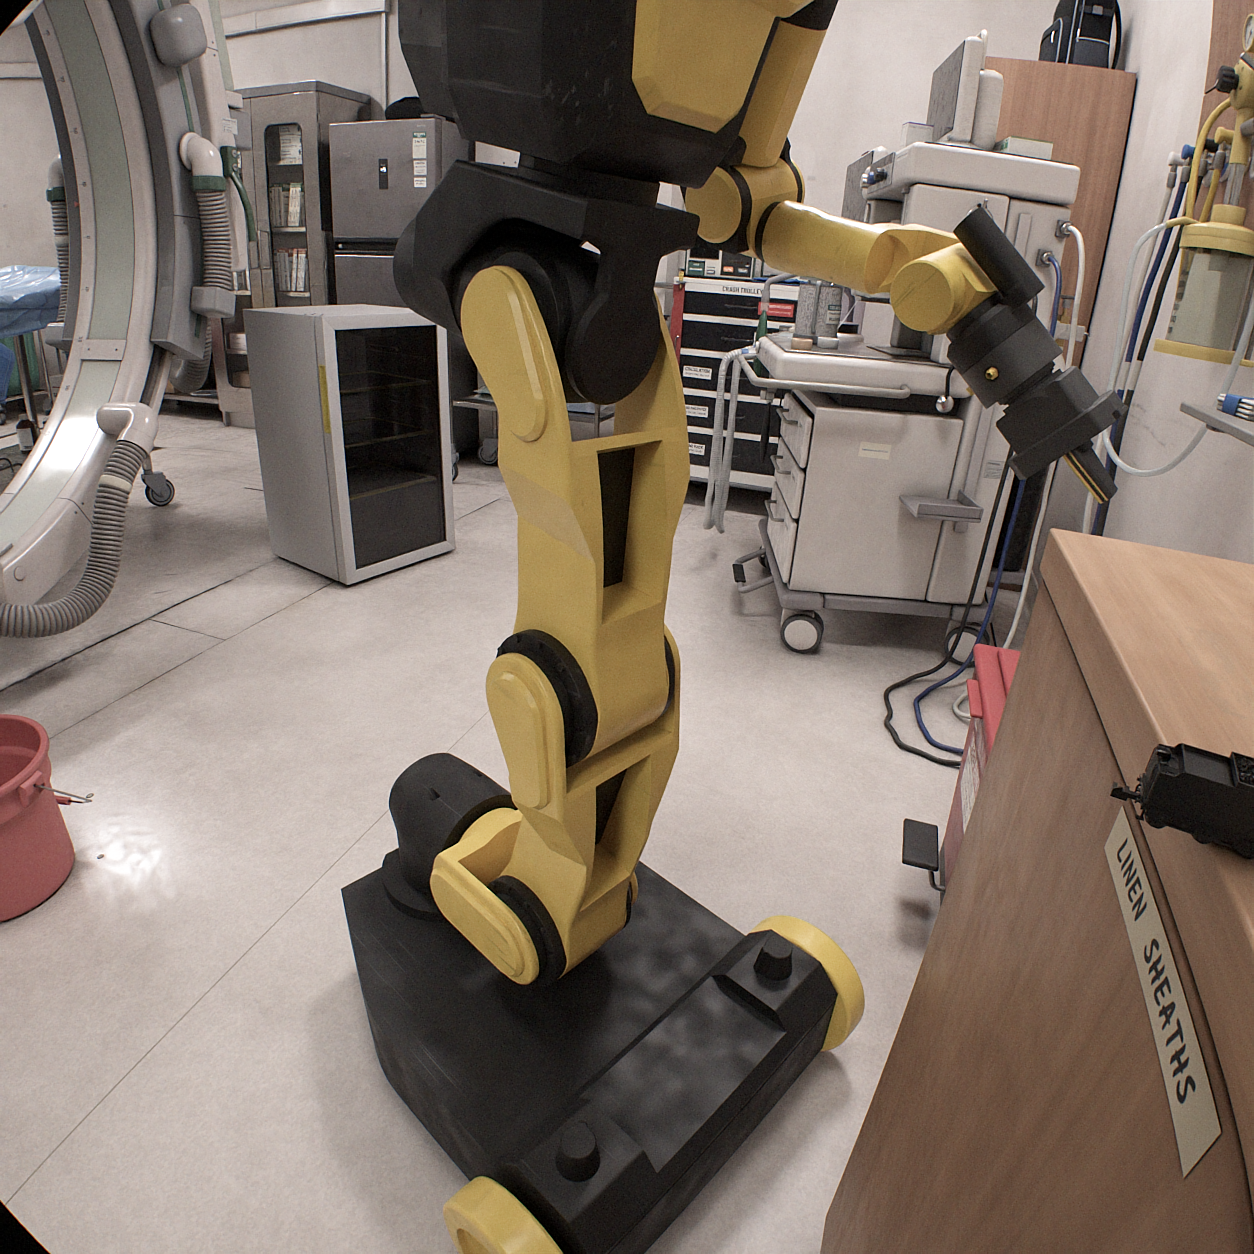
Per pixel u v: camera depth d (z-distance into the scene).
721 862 1.442
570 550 0.663
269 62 4.015
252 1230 0.786
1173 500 1.506
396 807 1.059
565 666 0.692
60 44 1.639
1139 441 1.784
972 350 0.690
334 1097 0.960
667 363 0.684
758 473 3.432
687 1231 0.845
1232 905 0.169
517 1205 0.692
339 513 2.356
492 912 0.884
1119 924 0.241
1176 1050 0.182
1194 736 0.237
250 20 3.895
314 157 3.691
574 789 0.732
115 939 1.144
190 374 2.425
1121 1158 0.193
